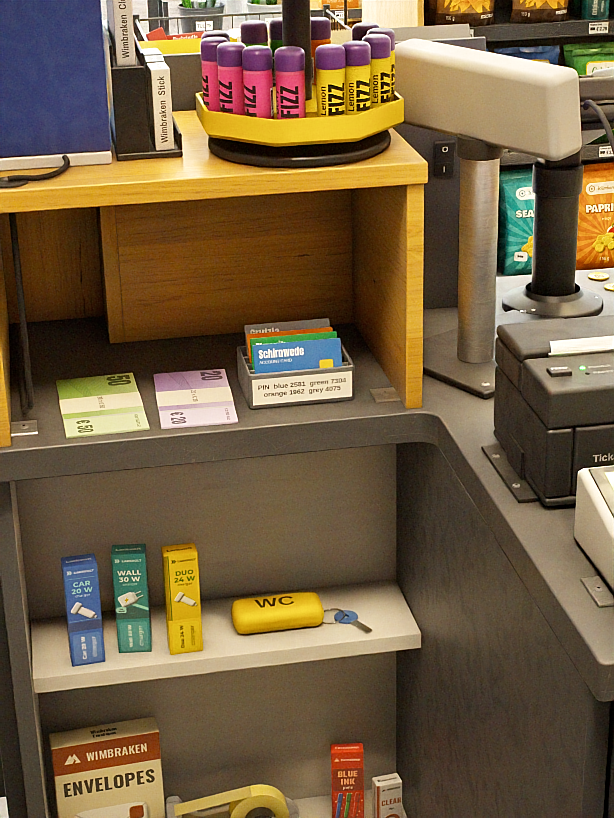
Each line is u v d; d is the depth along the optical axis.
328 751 1.807
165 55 1.583
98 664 1.584
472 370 1.550
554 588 1.172
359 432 1.477
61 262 1.707
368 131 1.378
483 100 1.449
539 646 1.215
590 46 4.266
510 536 1.266
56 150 1.390
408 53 1.510
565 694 1.160
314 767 1.812
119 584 1.570
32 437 1.444
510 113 1.428
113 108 1.396
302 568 1.705
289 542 1.690
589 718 1.117
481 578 1.369
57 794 1.670
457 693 1.497
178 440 1.446
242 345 1.649
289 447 1.470
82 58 1.363
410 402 1.483
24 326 1.403
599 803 1.149
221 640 1.621
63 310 1.729
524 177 4.257
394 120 1.410
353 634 1.626
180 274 1.646
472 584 1.402
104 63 1.369
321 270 1.673
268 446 1.465
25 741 1.566
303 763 1.807
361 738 1.808
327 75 1.345
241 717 1.766
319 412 1.483
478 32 4.076
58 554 1.645
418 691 1.671
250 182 1.367
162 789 1.702
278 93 1.351
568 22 4.107
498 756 1.368
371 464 1.671
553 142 1.402
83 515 1.632
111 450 1.437
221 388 1.535
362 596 1.697
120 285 1.640
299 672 1.757
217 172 1.371
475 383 1.520
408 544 1.653
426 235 1.710
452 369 1.554
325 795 1.830
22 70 1.358
